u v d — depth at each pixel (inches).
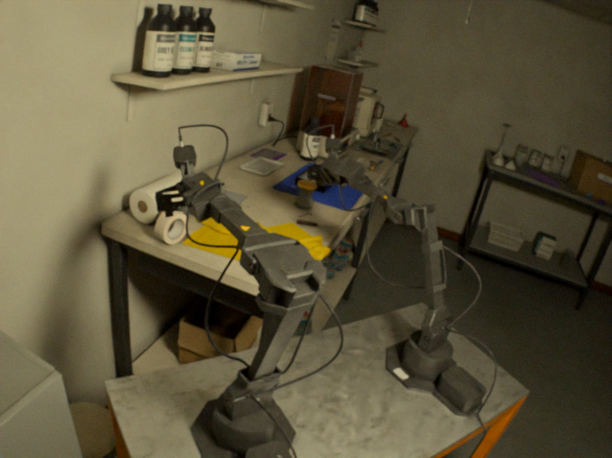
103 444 47.37
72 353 54.46
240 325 78.87
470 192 150.60
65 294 50.44
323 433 36.46
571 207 138.87
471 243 135.36
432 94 142.77
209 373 40.41
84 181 48.24
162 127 59.58
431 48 136.90
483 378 45.98
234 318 78.61
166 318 78.10
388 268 131.50
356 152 102.60
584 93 123.35
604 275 142.04
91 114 45.61
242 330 67.14
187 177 35.79
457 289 127.47
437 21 132.60
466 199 152.02
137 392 36.40
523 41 124.90
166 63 46.75
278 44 85.32
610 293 142.89
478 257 150.13
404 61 141.73
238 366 42.01
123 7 43.45
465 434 38.27
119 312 58.94
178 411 35.62
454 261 143.77
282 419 36.70
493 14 125.04
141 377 38.07
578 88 123.57
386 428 37.97
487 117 139.04
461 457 72.41
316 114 92.94
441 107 143.37
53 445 28.99
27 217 41.17
